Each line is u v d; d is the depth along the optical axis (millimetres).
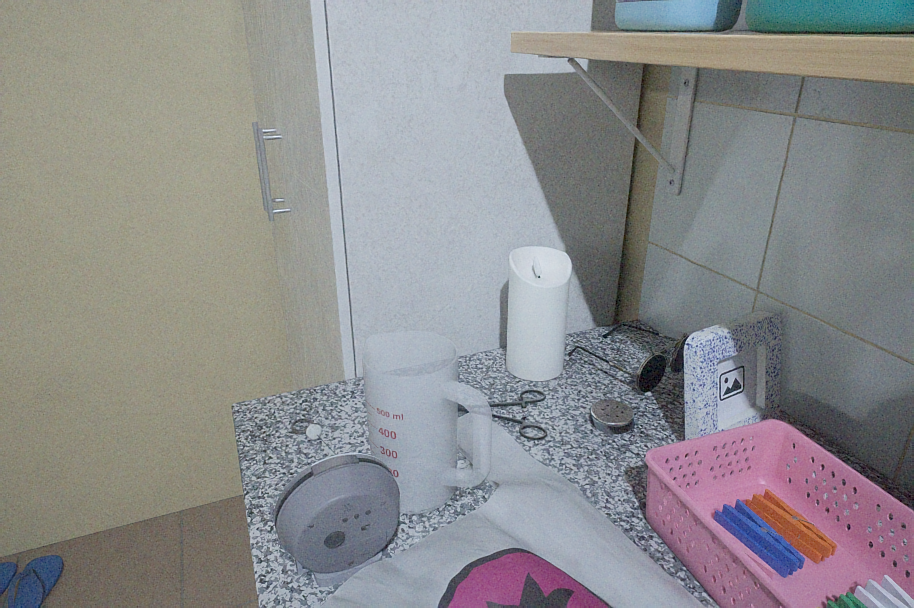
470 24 708
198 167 1446
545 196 837
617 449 641
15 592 1523
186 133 1408
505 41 732
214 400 1688
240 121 1442
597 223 889
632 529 539
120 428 1616
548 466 617
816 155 621
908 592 468
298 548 454
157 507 1746
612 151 851
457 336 871
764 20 452
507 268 859
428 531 538
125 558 1619
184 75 1362
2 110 1261
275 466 618
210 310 1587
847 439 640
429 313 838
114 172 1382
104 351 1524
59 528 1657
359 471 468
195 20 1331
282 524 460
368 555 493
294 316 1333
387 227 766
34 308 1426
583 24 762
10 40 1223
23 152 1303
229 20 1355
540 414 699
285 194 1120
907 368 571
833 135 601
